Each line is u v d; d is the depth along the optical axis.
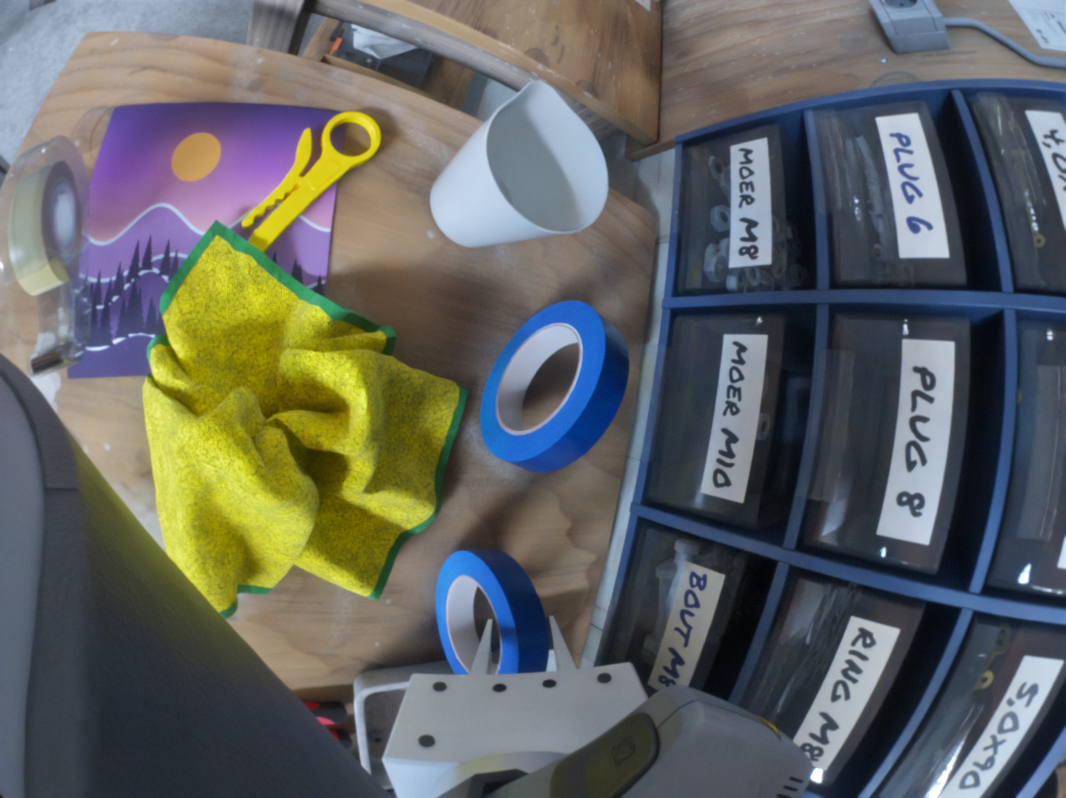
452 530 0.334
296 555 0.227
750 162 0.176
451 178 0.256
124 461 0.184
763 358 0.166
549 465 0.273
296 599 0.259
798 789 0.065
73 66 0.095
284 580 0.254
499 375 0.332
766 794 0.062
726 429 0.176
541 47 0.341
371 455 0.232
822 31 0.264
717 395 0.182
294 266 0.247
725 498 0.171
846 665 0.109
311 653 0.264
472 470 0.341
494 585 0.261
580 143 0.267
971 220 0.139
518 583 0.264
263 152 0.220
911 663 0.159
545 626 0.252
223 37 0.683
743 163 0.179
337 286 0.268
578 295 0.390
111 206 0.158
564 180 0.294
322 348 0.236
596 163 0.269
